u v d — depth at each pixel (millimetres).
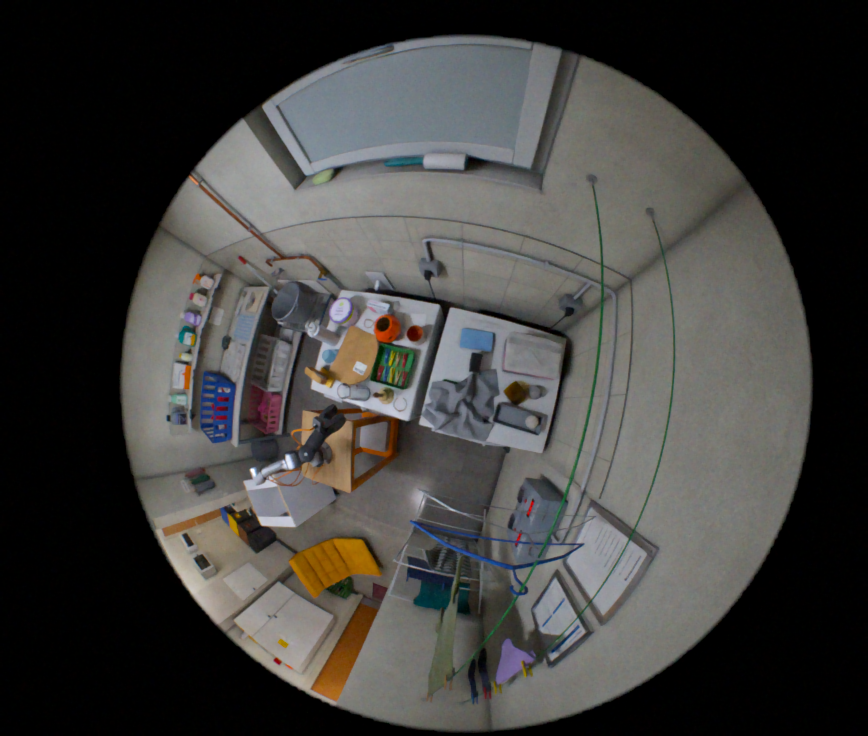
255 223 530
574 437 840
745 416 148
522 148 313
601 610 275
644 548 282
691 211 205
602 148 205
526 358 941
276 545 1763
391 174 405
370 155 365
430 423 1059
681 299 353
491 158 369
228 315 1205
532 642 398
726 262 170
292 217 566
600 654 148
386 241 771
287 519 1179
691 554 157
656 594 171
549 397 1068
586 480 641
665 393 401
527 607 592
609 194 324
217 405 997
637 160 184
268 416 1691
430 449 2032
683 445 303
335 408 890
